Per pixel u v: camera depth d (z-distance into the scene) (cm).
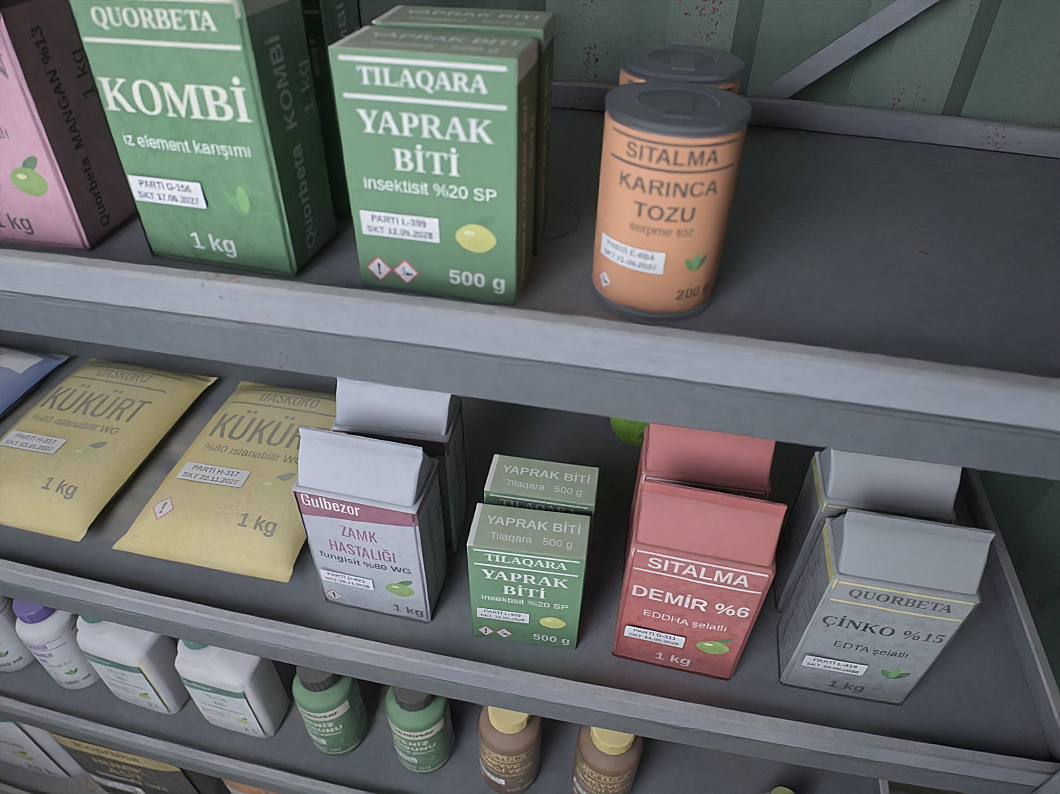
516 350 36.3
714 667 60.2
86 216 44.2
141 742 89.9
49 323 42.1
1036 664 59.7
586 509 59.2
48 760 126.1
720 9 64.1
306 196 41.7
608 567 70.2
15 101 38.7
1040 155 61.1
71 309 40.9
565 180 54.5
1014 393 32.0
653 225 36.1
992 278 44.2
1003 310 41.3
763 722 55.7
